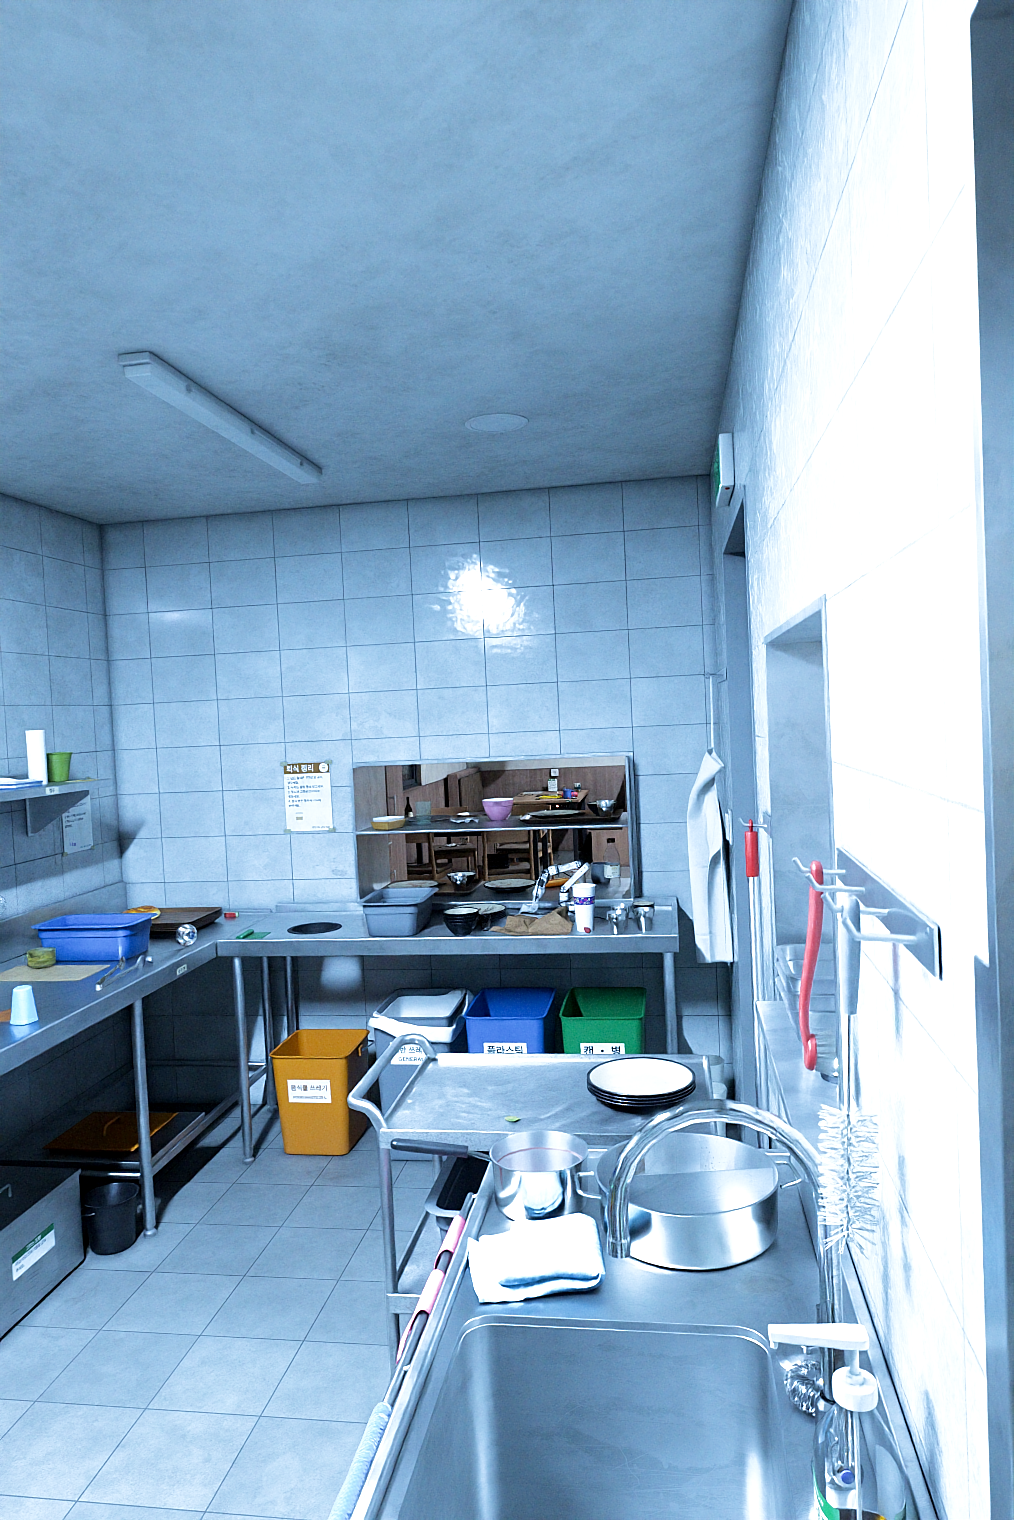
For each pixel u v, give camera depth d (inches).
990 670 24.91
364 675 172.49
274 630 174.64
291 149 64.80
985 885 26.31
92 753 173.35
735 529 114.07
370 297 88.06
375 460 143.45
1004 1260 25.52
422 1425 46.72
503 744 169.27
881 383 35.99
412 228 76.01
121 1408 100.26
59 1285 123.20
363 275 83.64
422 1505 44.88
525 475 156.83
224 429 118.12
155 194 69.45
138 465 140.05
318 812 174.71
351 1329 111.47
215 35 53.79
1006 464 24.64
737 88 60.60
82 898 167.44
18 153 63.80
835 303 44.36
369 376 108.28
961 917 28.66
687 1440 53.50
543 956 169.83
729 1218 58.07
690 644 163.74
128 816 180.46
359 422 124.81
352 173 67.98
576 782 481.82
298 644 174.07
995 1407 27.13
